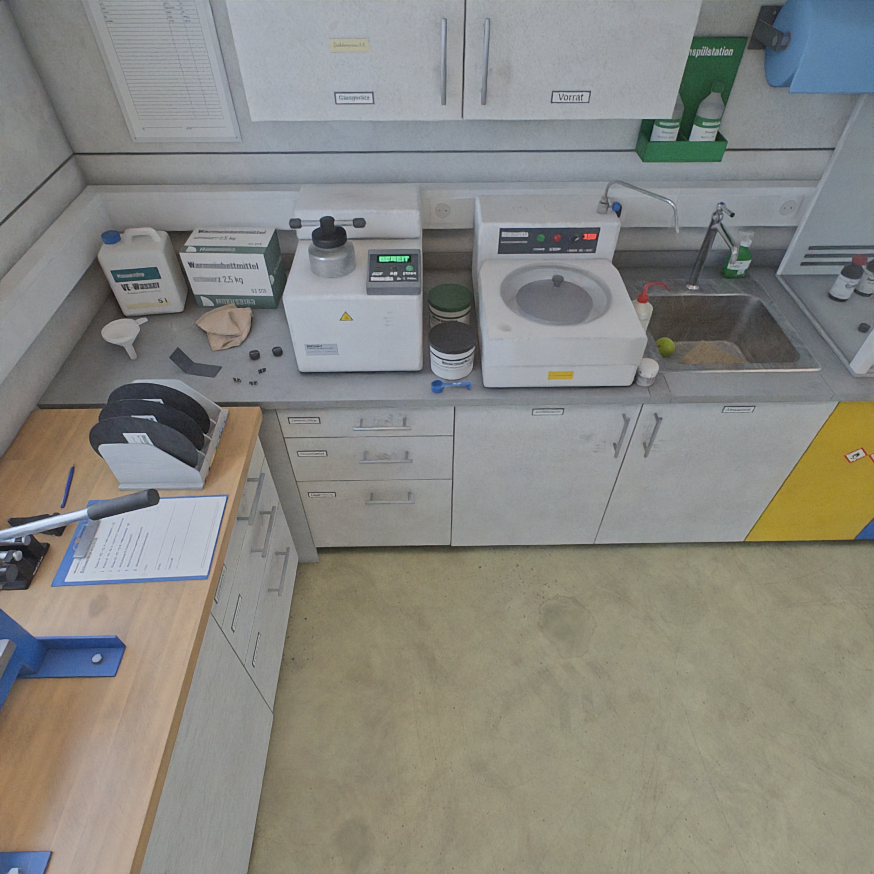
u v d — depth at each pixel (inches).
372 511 80.69
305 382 65.64
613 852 64.80
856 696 76.38
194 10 60.27
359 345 63.13
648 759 71.23
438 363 64.70
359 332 61.88
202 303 75.17
